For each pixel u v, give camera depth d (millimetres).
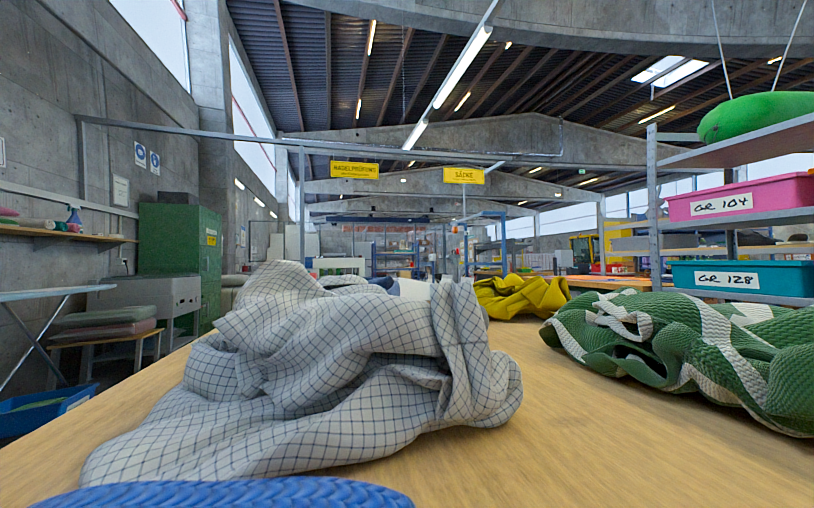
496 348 481
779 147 1651
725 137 1620
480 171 4214
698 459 236
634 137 19239
